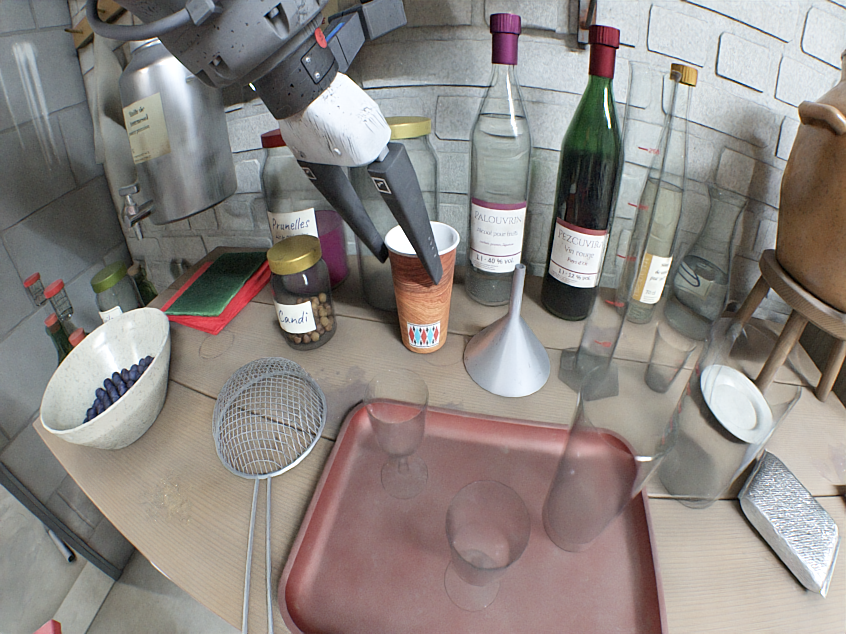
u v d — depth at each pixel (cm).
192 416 31.4
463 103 43.5
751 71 27.2
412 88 44.2
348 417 29.8
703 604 16.0
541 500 24.8
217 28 10.6
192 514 23.3
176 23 9.1
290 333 38.4
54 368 57.7
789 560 15.0
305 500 25.4
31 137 42.7
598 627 16.9
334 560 21.7
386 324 43.2
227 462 27.6
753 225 37.8
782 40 23.1
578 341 39.6
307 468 27.7
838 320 20.0
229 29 10.9
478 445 29.2
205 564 20.3
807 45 21.5
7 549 63.7
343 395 34.2
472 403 33.2
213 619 72.1
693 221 41.4
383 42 41.4
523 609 18.7
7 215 40.7
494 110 43.0
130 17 42.4
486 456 28.3
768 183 33.4
